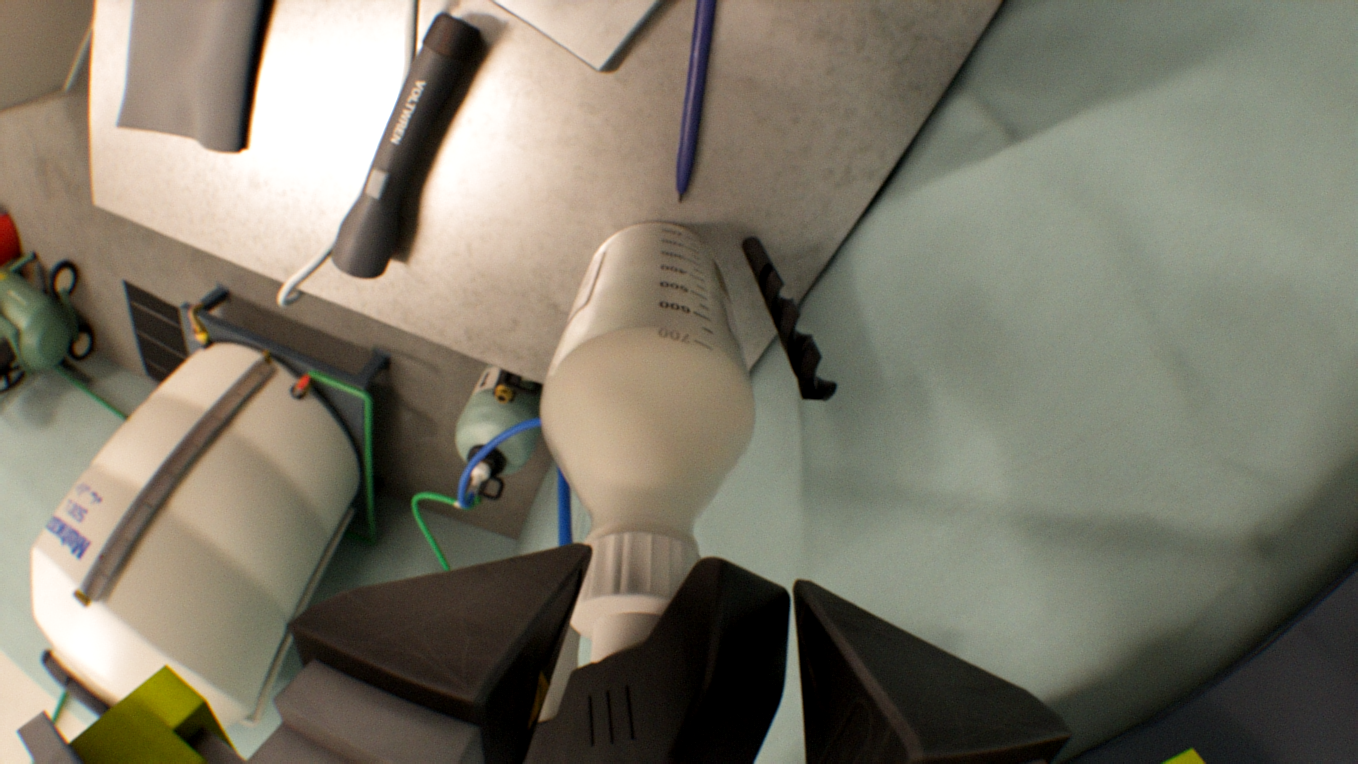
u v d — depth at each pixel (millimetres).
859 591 168
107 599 434
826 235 254
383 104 199
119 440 656
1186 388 73
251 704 738
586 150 225
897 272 217
